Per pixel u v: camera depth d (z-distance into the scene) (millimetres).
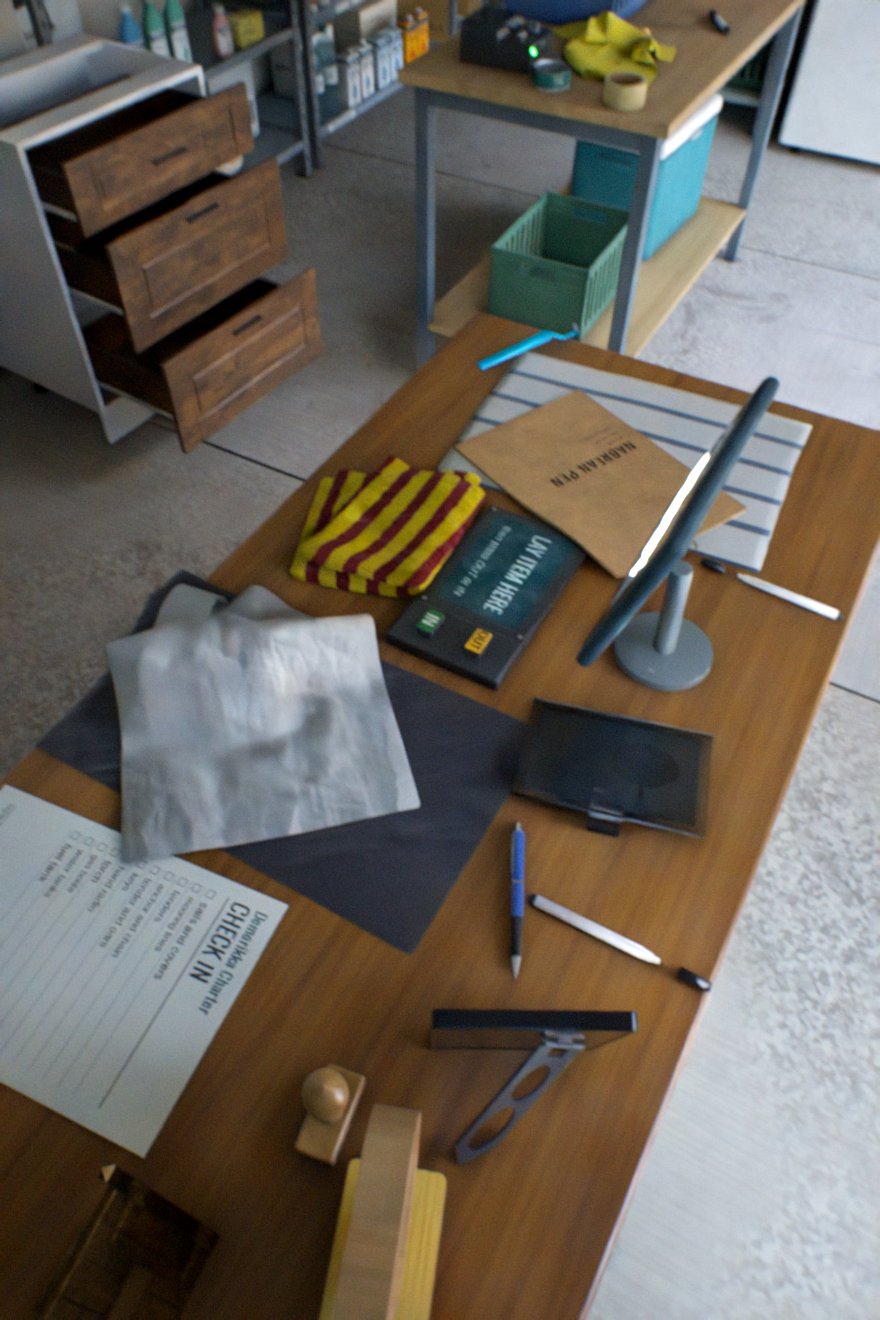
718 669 946
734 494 1114
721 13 2528
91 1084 691
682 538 696
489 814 838
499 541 1049
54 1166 658
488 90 2191
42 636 2244
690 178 3038
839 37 3610
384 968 749
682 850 816
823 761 2013
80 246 2522
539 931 769
